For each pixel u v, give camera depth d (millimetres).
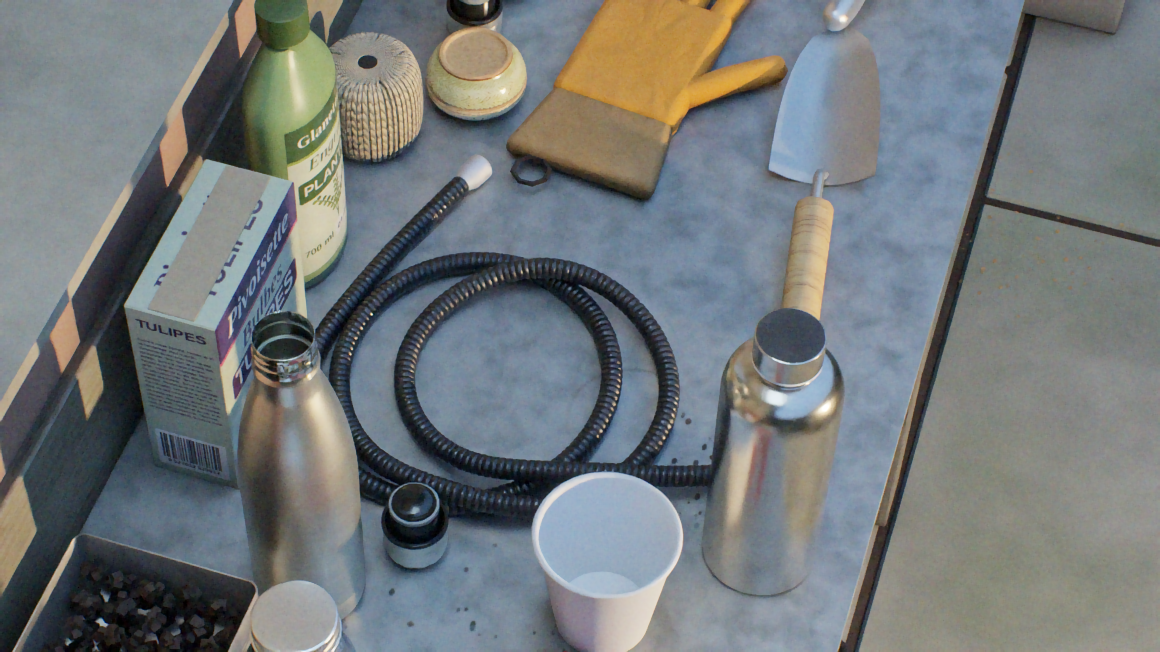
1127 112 2991
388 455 1560
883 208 1733
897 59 1825
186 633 1454
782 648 1506
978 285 2813
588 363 1639
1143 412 2706
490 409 1613
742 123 1780
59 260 1380
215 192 1504
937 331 2777
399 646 1499
